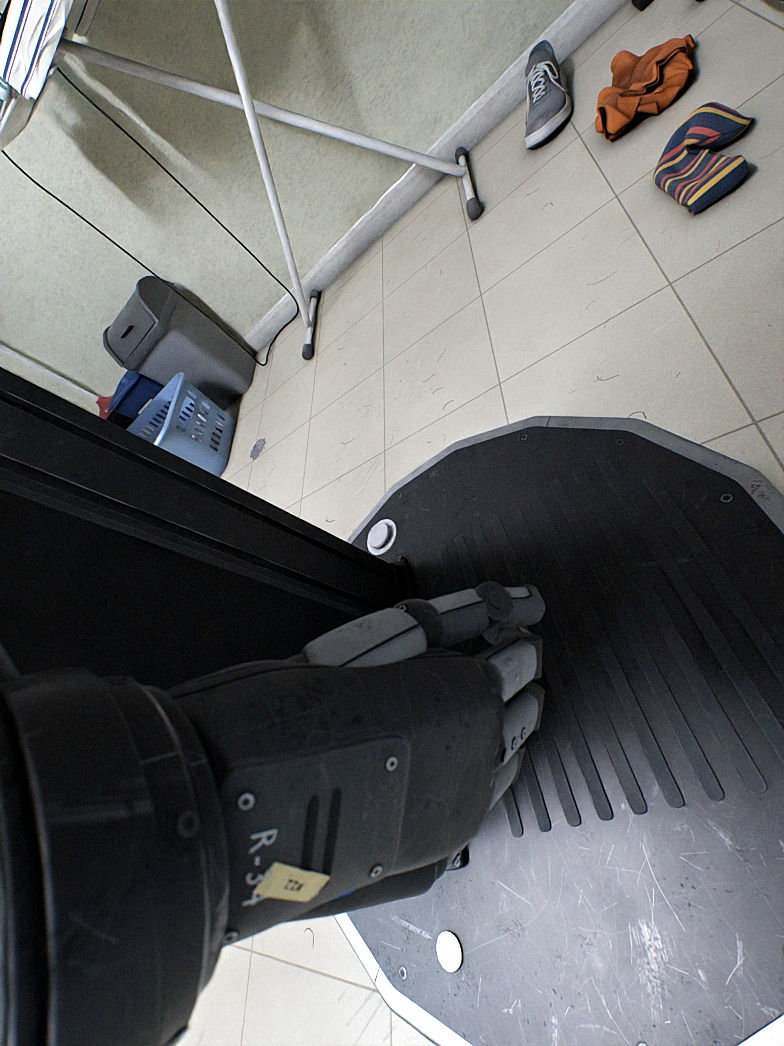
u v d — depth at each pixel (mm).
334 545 416
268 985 677
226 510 330
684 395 611
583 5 1108
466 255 1128
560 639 347
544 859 297
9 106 1006
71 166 1379
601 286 789
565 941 273
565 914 278
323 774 84
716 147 728
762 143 688
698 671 281
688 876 249
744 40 795
